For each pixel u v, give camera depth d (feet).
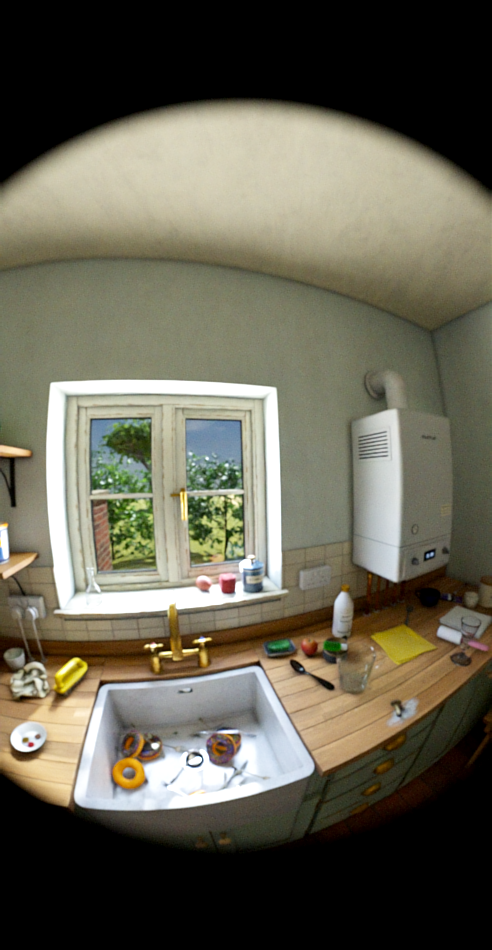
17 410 2.362
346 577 3.560
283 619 3.231
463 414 3.923
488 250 1.844
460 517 4.071
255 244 2.650
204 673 2.476
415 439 2.769
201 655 2.546
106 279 2.612
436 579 4.207
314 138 1.100
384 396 3.825
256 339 3.190
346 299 3.657
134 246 2.489
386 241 2.330
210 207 2.030
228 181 1.684
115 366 2.697
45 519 2.475
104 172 1.317
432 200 1.479
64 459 2.963
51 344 2.456
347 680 2.163
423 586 4.052
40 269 2.322
